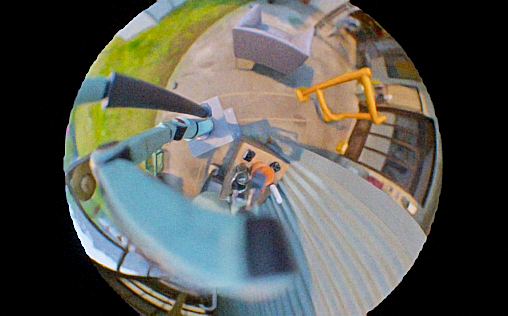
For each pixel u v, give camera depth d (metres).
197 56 0.622
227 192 0.649
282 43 0.302
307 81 0.986
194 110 0.236
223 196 0.660
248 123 1.204
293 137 1.367
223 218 0.051
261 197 0.712
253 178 0.136
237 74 0.885
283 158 0.768
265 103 1.113
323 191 0.333
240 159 0.560
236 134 1.231
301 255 0.258
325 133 1.404
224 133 0.570
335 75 0.886
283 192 0.589
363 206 0.148
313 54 0.712
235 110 1.107
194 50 0.545
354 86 0.946
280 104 1.137
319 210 0.317
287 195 0.544
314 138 1.419
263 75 0.928
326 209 0.281
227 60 0.757
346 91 1.032
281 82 0.991
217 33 0.439
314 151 1.527
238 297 0.259
